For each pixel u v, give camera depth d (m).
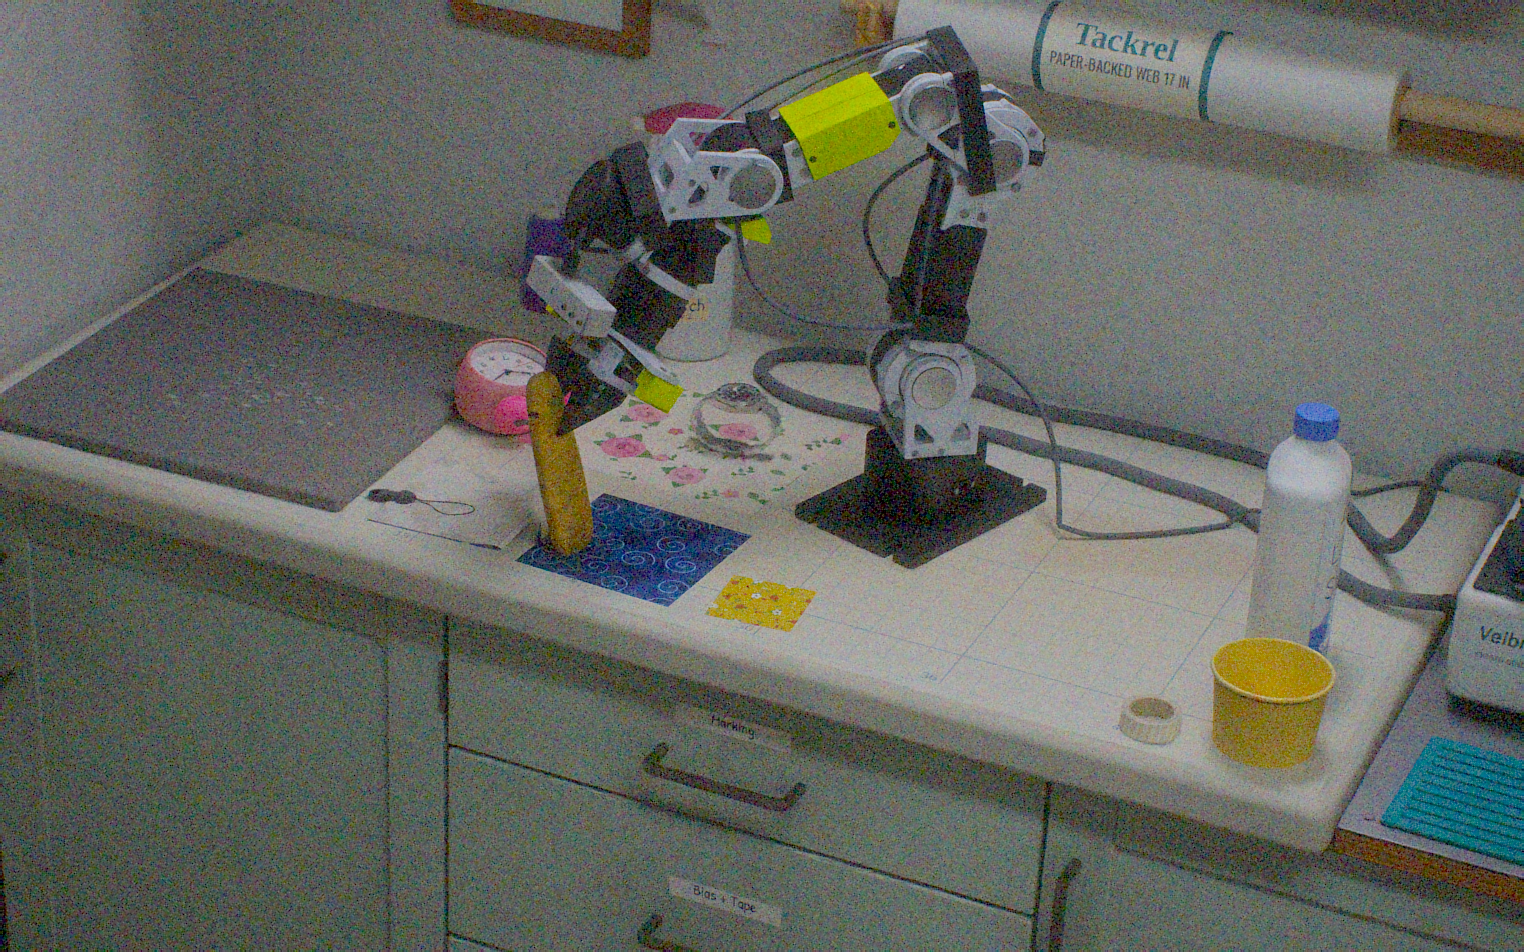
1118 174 2.711
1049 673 2.374
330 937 2.755
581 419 2.444
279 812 2.722
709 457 2.676
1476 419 2.658
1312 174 2.635
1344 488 2.300
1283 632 2.338
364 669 2.614
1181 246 2.712
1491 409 2.649
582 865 2.588
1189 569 2.532
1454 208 2.593
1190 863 2.331
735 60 2.828
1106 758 2.280
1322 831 2.227
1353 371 2.689
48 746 2.813
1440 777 2.295
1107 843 2.355
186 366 2.765
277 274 2.985
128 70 2.872
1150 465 2.698
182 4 2.928
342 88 3.026
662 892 2.562
